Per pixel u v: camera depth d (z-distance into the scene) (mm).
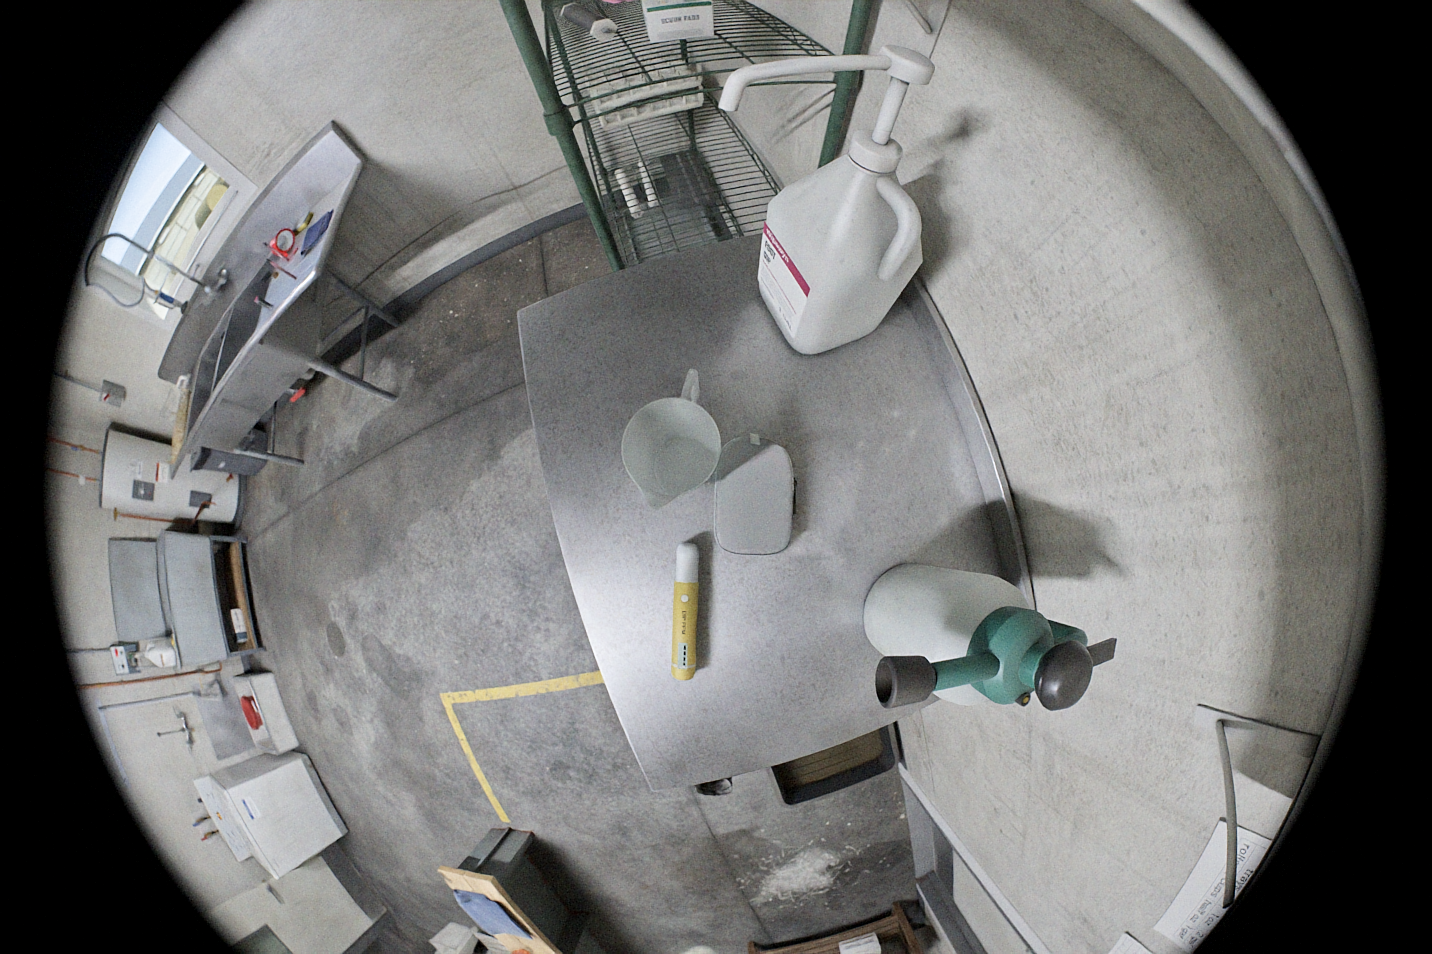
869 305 393
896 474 478
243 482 1457
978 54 158
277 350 733
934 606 300
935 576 348
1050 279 259
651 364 506
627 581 472
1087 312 230
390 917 949
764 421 492
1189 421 147
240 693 1067
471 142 909
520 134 982
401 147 748
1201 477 142
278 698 1254
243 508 1459
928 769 910
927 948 762
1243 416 88
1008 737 487
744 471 454
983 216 306
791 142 628
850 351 501
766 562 470
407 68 456
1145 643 211
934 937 795
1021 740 445
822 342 460
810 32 339
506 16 148
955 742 715
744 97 695
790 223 330
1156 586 202
